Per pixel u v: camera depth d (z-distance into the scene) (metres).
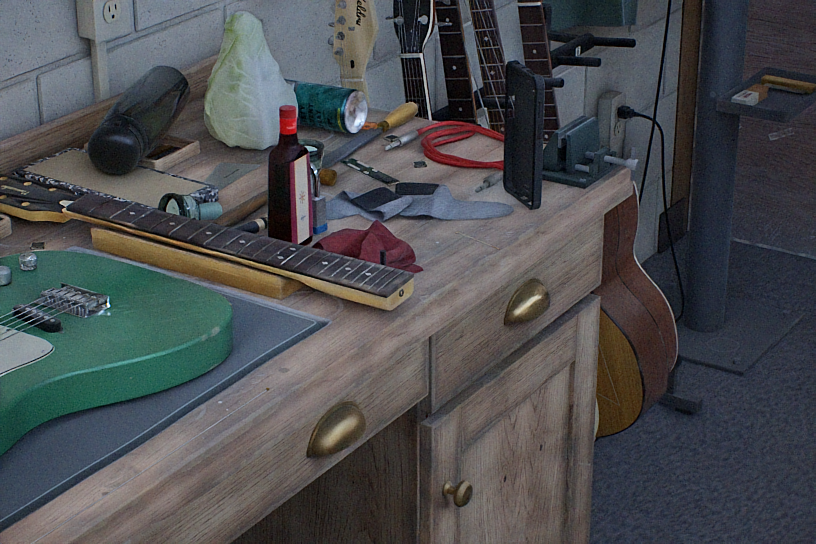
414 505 2.189
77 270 1.953
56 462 1.664
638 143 4.121
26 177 2.307
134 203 2.212
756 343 3.881
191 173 2.363
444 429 2.162
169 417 1.742
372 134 2.470
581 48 3.405
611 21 3.560
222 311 1.857
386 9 3.080
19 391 1.670
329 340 1.905
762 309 4.038
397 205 2.221
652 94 4.128
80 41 2.440
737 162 4.347
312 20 2.899
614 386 3.196
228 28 2.379
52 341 1.777
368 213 2.224
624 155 4.070
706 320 3.918
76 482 1.632
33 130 2.371
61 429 1.721
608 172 2.353
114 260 1.983
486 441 2.286
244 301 1.987
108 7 2.416
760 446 3.494
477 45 3.091
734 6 3.628
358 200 2.247
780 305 4.086
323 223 2.173
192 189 2.253
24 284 1.913
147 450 1.691
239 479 1.805
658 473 3.401
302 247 2.025
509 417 2.328
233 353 1.869
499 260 2.121
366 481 2.220
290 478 1.887
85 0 2.402
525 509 2.436
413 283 1.963
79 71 2.452
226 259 2.055
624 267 3.325
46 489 1.619
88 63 2.464
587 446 2.550
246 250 2.024
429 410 2.125
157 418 1.741
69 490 1.625
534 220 2.209
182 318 1.837
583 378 2.484
